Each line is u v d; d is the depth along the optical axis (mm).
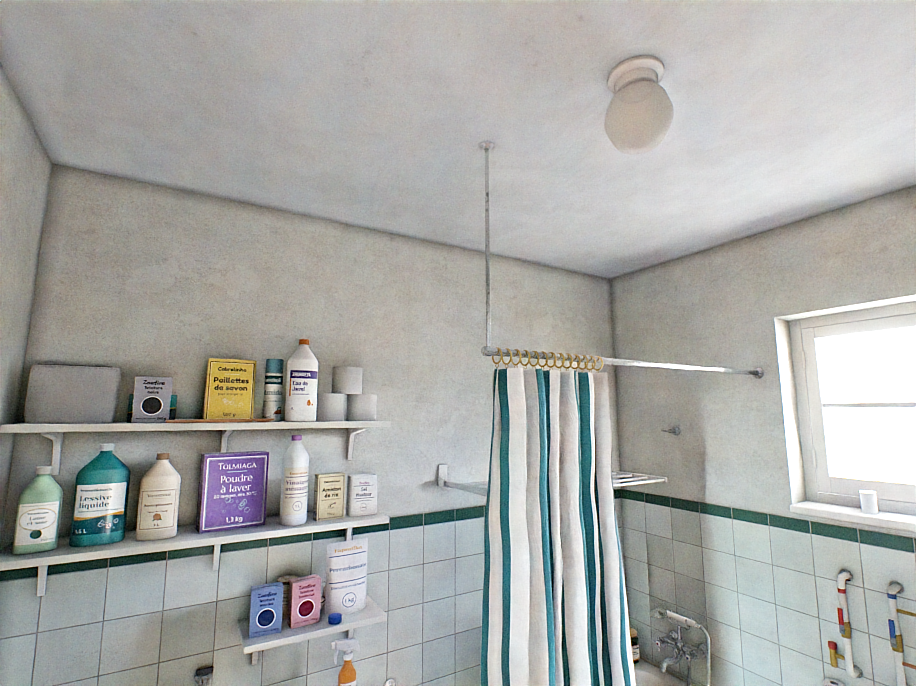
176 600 1449
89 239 1456
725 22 917
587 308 2572
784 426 1862
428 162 1440
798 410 1928
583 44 975
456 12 897
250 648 1354
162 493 1334
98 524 1261
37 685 1262
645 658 2311
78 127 1252
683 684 2096
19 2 865
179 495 1495
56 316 1391
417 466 1934
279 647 1581
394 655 1779
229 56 1006
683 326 2280
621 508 2504
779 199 1686
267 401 1557
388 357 1929
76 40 957
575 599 1281
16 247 1203
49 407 1242
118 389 1354
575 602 1280
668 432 2308
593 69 1047
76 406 1352
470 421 2094
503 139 1318
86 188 1468
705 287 2196
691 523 2160
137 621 1393
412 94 1130
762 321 1965
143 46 975
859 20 909
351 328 1862
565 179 1545
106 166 1453
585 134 1294
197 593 1480
